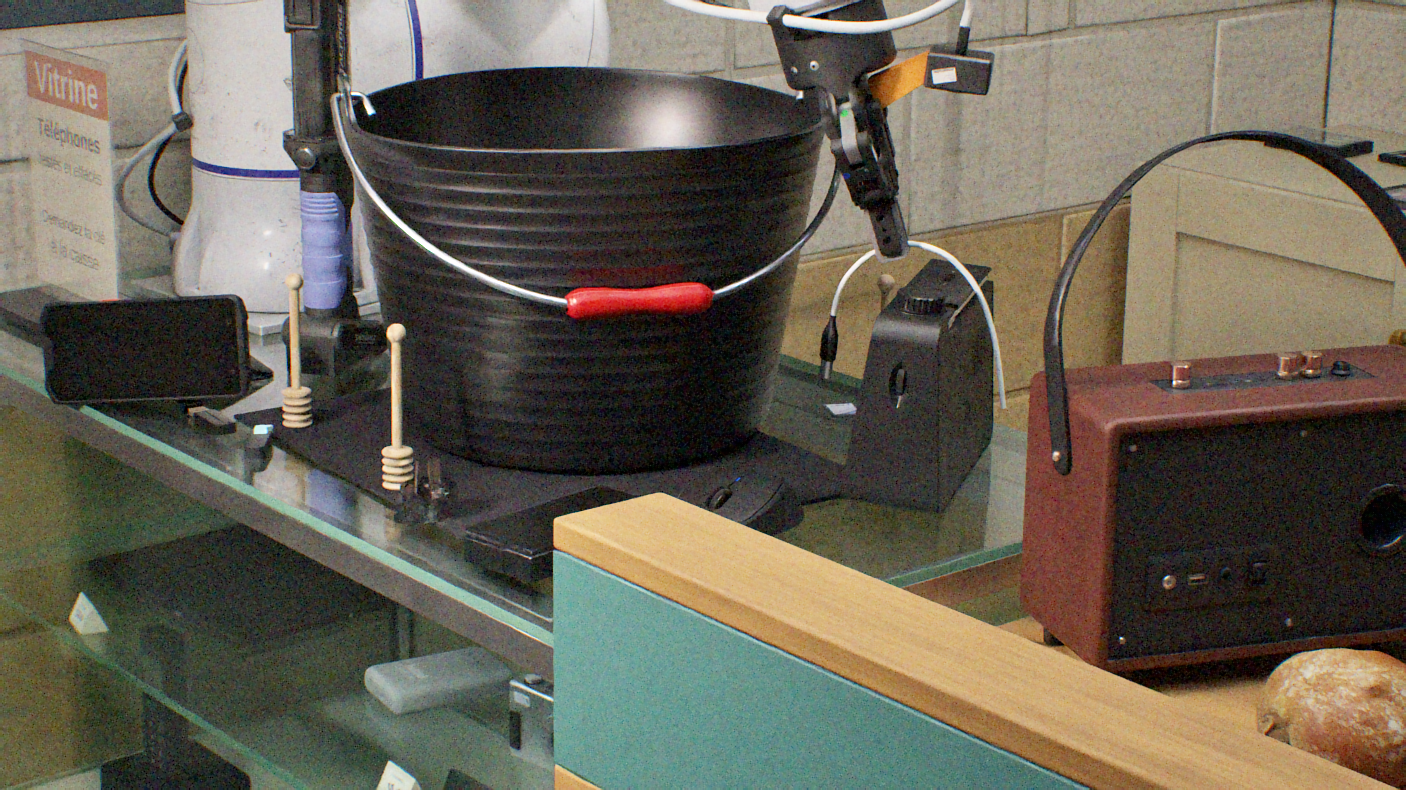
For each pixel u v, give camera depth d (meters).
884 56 1.738
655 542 1.397
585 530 1.416
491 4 2.193
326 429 1.886
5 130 2.265
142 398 1.938
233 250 2.174
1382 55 3.327
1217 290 3.080
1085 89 3.113
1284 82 3.344
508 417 1.777
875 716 1.254
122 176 2.236
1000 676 1.227
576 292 1.712
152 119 2.351
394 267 1.790
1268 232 2.999
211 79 2.158
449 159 1.710
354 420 1.908
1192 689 1.588
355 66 2.159
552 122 2.001
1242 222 3.025
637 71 1.997
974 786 1.208
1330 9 3.370
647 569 1.375
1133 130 3.182
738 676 1.331
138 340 1.934
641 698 1.399
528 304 1.737
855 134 1.718
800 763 1.304
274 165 2.159
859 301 2.956
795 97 1.915
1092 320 3.211
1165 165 3.125
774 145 1.748
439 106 1.960
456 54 2.192
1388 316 2.900
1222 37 3.249
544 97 1.999
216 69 2.152
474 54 2.198
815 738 1.292
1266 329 3.034
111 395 1.942
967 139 3.007
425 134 1.951
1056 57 3.070
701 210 1.729
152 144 2.209
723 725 1.347
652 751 1.399
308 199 2.006
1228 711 1.557
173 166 2.376
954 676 1.226
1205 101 3.254
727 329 1.784
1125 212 3.206
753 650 1.318
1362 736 1.438
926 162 2.974
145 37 2.328
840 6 1.718
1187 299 3.118
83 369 1.943
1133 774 1.130
